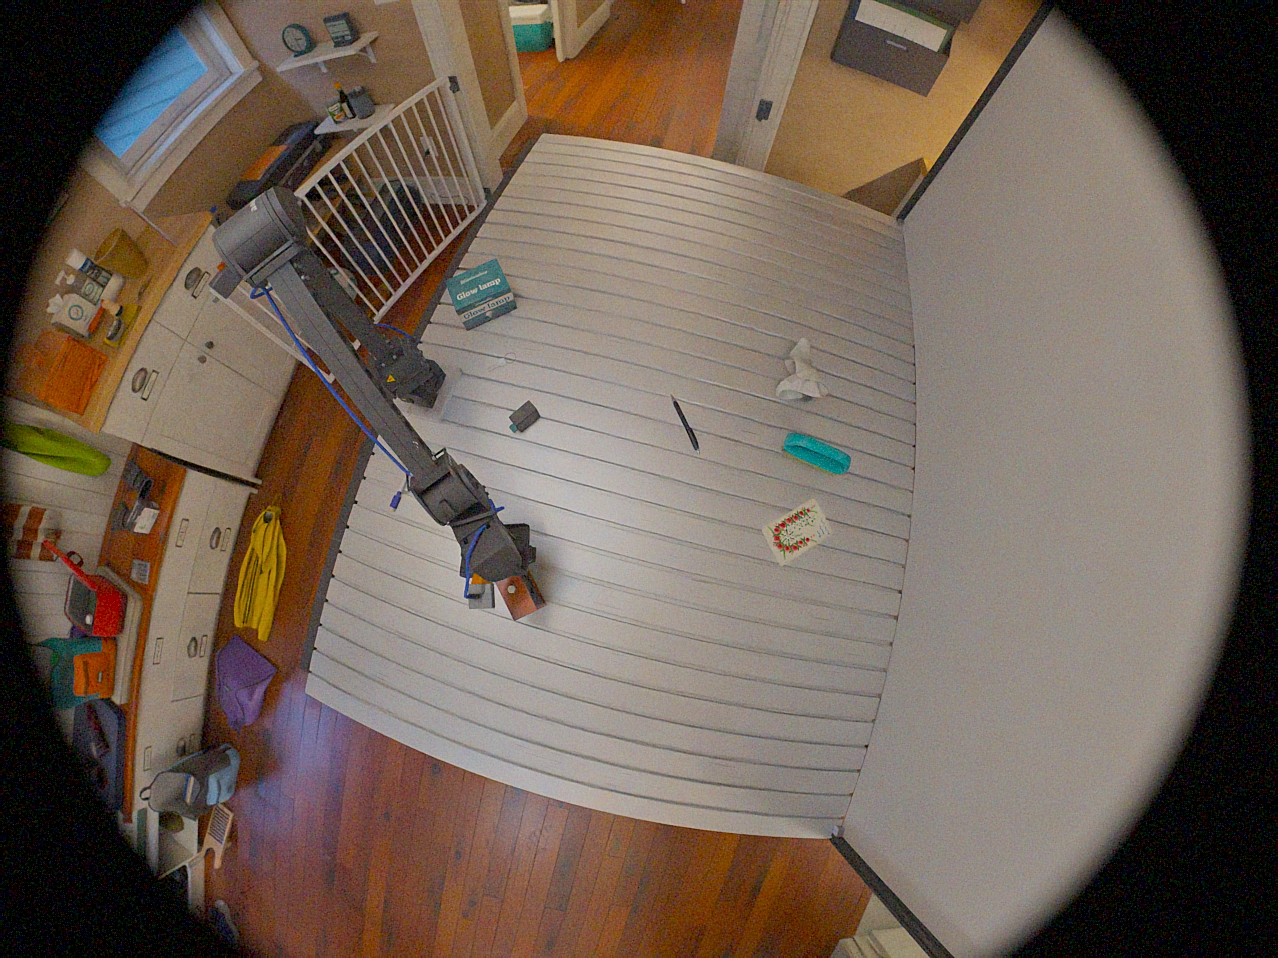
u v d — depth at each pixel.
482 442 0.839
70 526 0.820
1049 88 0.408
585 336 0.906
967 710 0.478
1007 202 0.575
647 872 1.149
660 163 1.075
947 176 0.794
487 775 0.663
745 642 0.744
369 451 0.833
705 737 0.694
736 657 0.736
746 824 0.641
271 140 1.302
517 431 0.846
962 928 0.277
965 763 0.434
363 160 1.650
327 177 1.642
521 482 0.818
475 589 0.553
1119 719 0.240
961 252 0.742
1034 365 0.511
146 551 0.968
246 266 0.304
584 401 0.870
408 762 1.243
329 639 0.720
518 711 0.703
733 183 1.059
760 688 0.720
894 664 0.709
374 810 1.173
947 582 0.636
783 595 0.779
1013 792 0.331
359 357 0.422
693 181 1.055
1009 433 0.557
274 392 1.477
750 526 0.803
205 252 0.951
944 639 0.594
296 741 1.226
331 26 0.874
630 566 0.780
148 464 1.054
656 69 2.362
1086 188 0.375
